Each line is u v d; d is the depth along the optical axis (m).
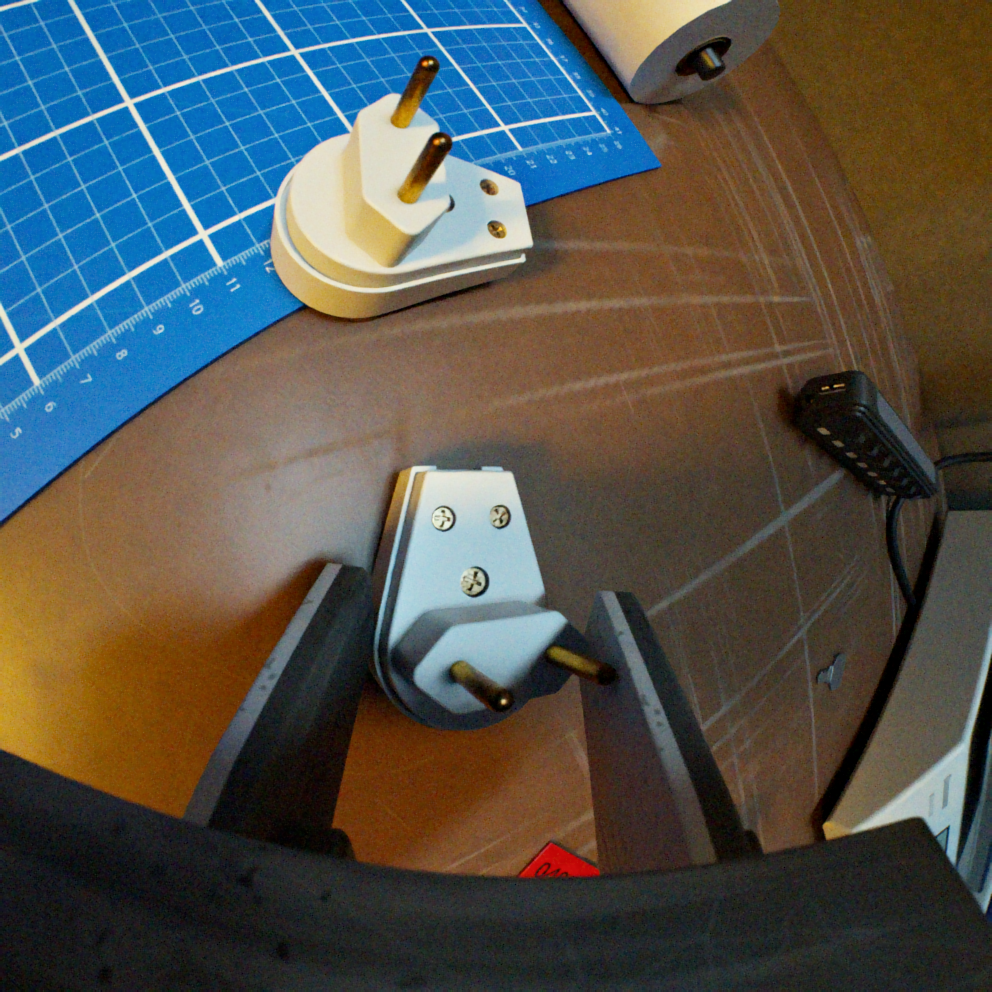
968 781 0.208
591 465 0.136
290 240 0.084
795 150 0.237
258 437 0.096
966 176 0.219
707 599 0.160
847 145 0.275
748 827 0.181
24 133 0.064
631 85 0.141
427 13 0.113
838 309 0.236
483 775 0.118
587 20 0.130
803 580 0.195
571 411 0.134
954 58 0.178
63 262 0.072
